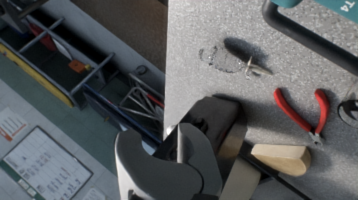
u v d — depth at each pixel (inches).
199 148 8.85
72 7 118.39
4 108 129.79
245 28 14.03
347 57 9.36
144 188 7.17
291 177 24.03
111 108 108.06
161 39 56.35
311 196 24.35
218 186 7.28
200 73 20.48
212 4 14.23
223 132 17.70
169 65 22.75
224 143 17.55
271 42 13.61
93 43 136.30
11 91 134.14
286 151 19.73
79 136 126.17
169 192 7.05
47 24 154.61
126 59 124.17
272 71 15.19
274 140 20.96
